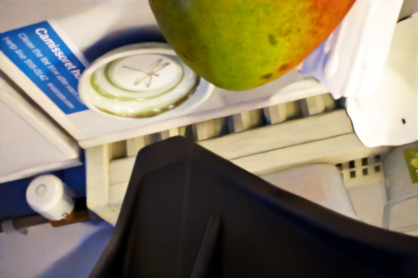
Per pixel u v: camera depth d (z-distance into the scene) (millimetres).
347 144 493
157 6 218
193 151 132
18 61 419
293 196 103
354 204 577
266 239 105
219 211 115
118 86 447
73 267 623
